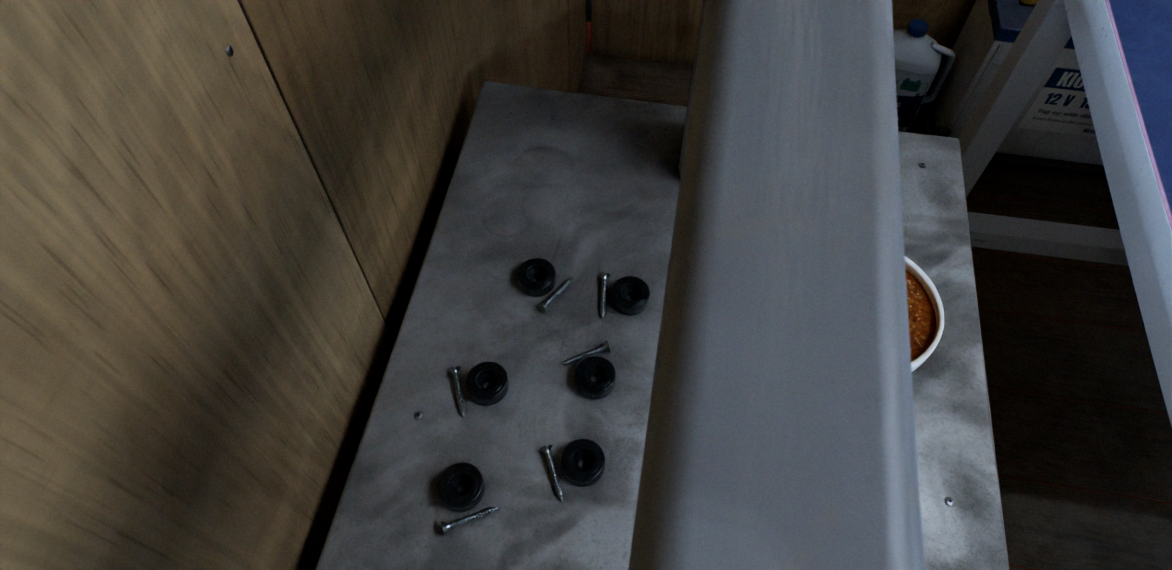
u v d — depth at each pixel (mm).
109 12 374
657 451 181
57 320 369
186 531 501
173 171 437
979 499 677
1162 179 775
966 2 1759
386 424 703
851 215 213
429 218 901
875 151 226
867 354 190
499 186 852
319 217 622
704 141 230
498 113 910
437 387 723
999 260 1711
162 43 413
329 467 716
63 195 362
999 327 1622
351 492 670
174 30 421
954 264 806
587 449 678
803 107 234
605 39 1996
